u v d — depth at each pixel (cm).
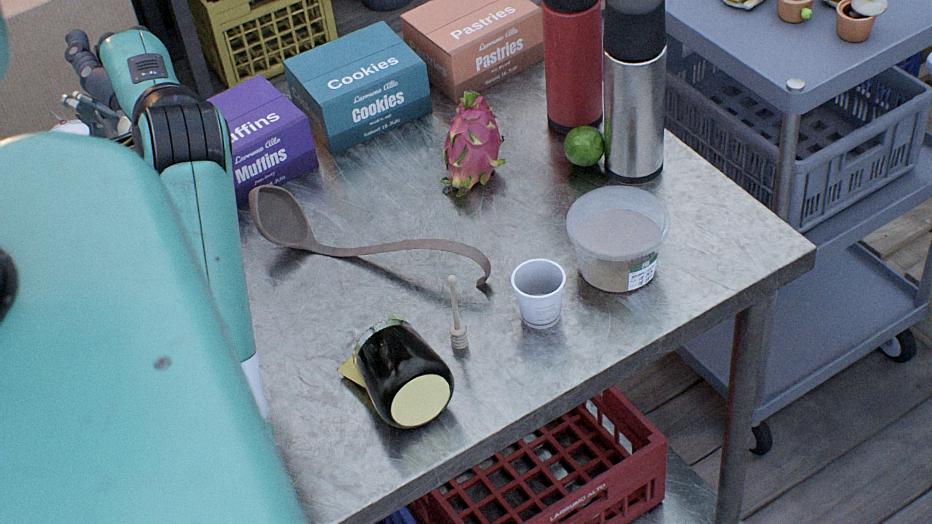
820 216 194.6
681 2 184.4
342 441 130.6
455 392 133.8
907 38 169.0
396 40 168.2
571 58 153.9
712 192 152.4
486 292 144.1
